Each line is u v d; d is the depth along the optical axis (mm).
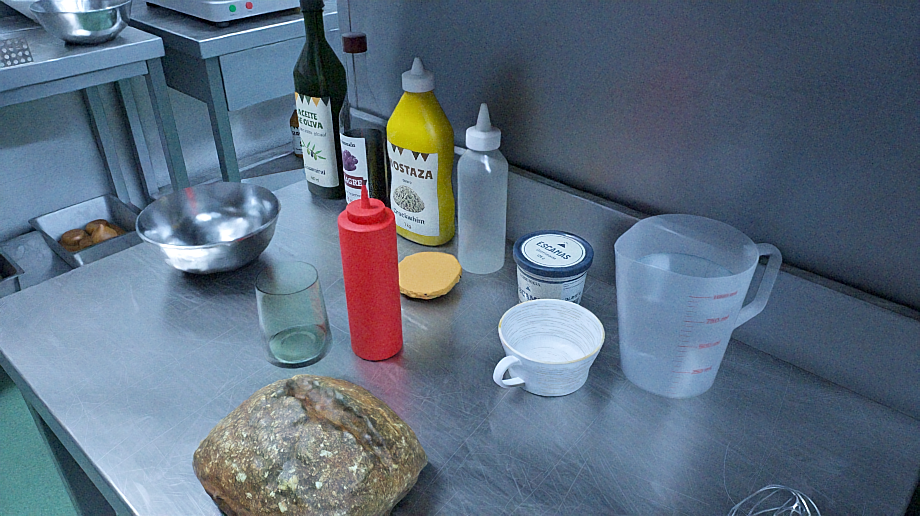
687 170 735
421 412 655
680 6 670
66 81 1721
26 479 1682
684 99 705
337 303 805
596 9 733
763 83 645
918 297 627
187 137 2639
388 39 974
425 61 940
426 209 882
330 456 509
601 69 758
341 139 932
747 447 617
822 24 592
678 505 564
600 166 811
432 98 833
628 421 644
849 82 595
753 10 626
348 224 643
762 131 664
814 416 649
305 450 508
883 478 587
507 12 814
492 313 788
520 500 569
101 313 789
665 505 564
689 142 721
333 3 2195
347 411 544
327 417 542
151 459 606
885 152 598
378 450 532
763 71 641
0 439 1793
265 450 512
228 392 678
